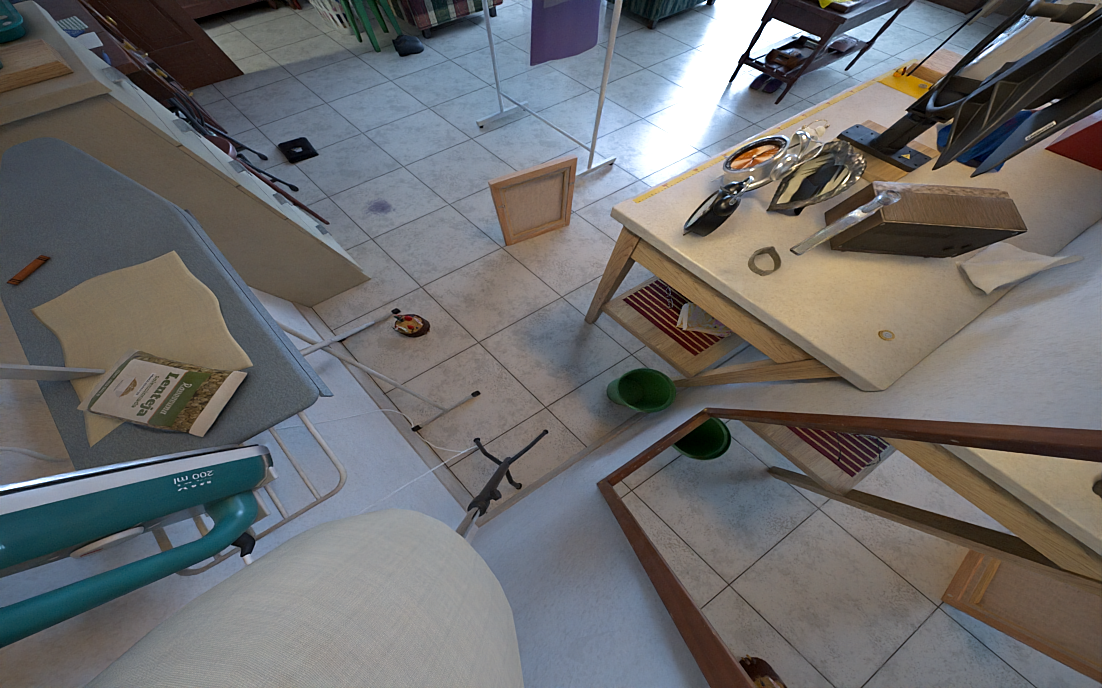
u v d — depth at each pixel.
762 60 1.751
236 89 1.926
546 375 1.234
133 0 1.546
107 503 0.222
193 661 0.135
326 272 1.223
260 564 0.203
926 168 0.572
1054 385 0.283
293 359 0.388
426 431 1.158
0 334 0.413
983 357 0.373
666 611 0.294
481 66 1.994
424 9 1.949
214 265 0.435
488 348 1.278
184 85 1.882
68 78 0.533
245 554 0.288
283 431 0.663
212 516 0.297
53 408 0.362
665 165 1.656
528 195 1.203
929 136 0.603
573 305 1.349
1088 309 0.348
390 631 0.173
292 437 0.669
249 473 0.317
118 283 0.424
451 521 0.878
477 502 0.546
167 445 0.345
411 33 2.141
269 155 1.708
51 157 0.517
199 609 0.166
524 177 1.076
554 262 1.432
